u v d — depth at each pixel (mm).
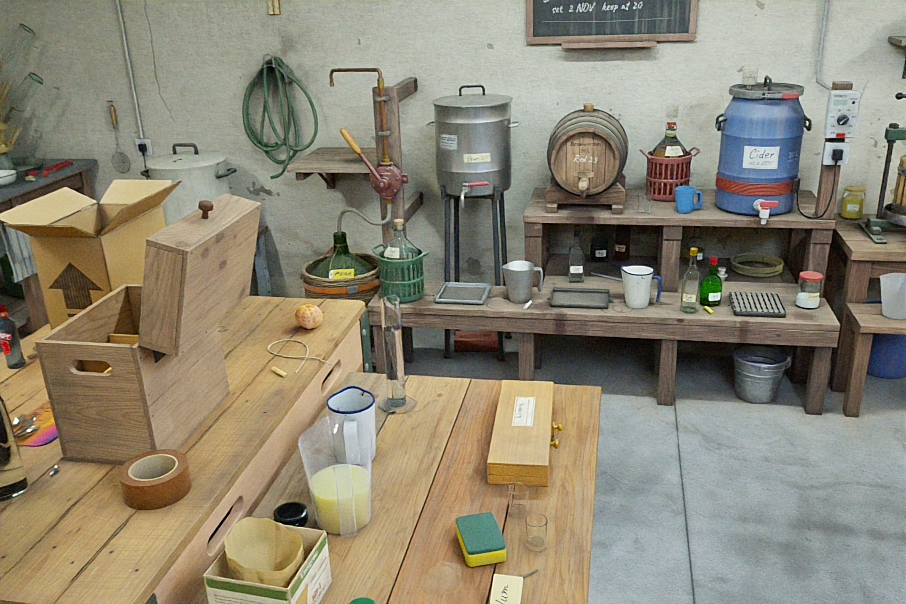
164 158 3831
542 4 3595
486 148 3461
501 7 3648
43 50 4161
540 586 1282
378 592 1283
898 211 3282
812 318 3161
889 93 3473
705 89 3612
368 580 1310
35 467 1538
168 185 2122
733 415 3299
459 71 3791
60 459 1561
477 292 3536
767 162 3226
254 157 4156
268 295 4355
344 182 4111
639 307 3310
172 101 4128
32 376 1896
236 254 1541
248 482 1560
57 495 1451
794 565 2478
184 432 1597
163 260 1346
